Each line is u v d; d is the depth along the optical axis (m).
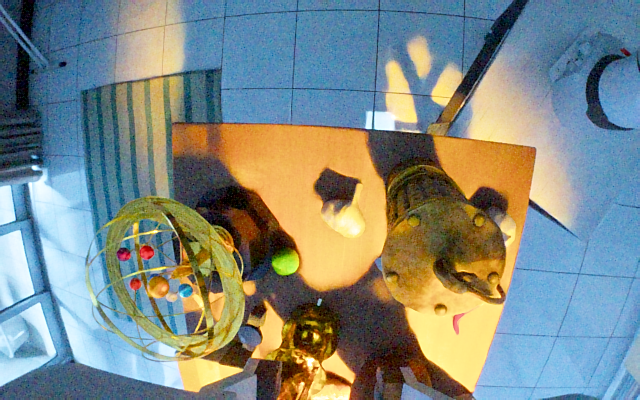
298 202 0.480
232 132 0.478
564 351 1.144
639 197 0.937
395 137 0.427
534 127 0.539
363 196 0.456
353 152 0.445
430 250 0.188
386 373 0.129
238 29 1.155
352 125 1.150
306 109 1.173
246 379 0.116
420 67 1.048
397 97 1.091
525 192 0.402
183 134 0.498
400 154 0.431
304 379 0.389
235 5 1.134
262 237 0.471
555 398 0.086
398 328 0.491
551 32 0.486
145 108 1.321
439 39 1.008
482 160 0.407
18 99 1.444
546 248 1.080
